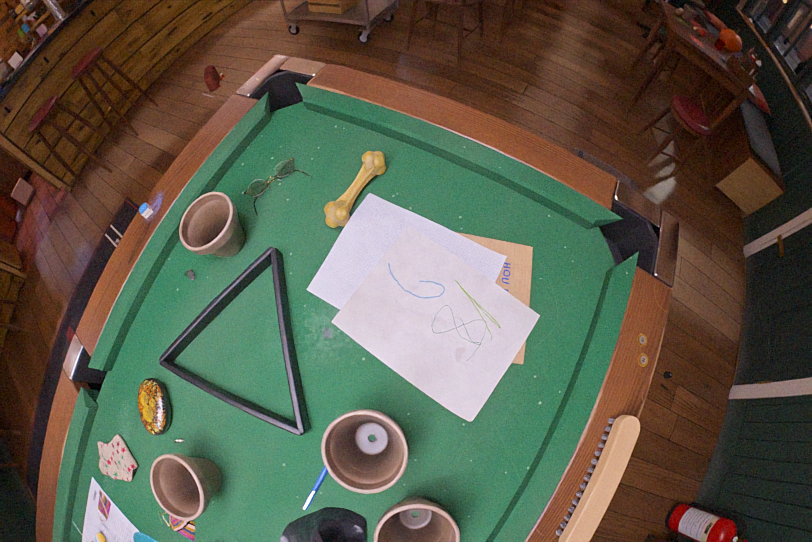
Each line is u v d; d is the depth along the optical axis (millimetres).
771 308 1004
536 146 563
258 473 435
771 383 838
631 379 430
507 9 1562
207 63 1920
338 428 391
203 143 590
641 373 432
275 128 640
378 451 443
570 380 470
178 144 1643
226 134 594
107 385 471
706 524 697
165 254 540
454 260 531
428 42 1849
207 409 466
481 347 489
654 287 475
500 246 539
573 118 1626
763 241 1173
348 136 623
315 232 558
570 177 542
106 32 1206
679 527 837
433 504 348
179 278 538
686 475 1012
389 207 568
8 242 1456
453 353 487
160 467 357
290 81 682
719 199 1476
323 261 542
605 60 1855
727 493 784
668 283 477
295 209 574
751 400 935
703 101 1684
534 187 536
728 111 1121
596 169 549
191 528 392
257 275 529
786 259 954
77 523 352
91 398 445
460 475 435
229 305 521
